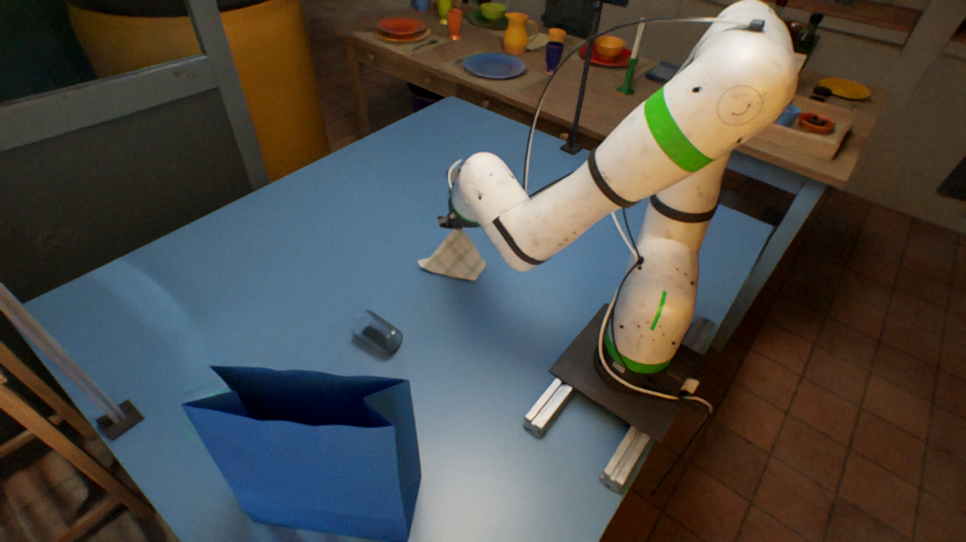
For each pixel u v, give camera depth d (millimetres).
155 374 1007
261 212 1408
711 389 1934
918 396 1954
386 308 1169
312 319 1134
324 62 4072
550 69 2223
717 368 2009
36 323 726
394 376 1034
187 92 1414
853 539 1551
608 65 2329
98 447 1648
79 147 1290
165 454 888
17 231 1275
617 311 909
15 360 1359
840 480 1688
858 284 2415
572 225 800
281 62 2219
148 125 1390
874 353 2103
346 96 3634
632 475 903
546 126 2040
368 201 1469
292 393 694
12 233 1270
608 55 2317
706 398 1903
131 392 975
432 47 2392
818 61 2763
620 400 964
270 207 1426
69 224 1357
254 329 1104
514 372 1056
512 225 866
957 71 2436
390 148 1692
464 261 1258
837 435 1812
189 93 1420
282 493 710
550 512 849
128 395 970
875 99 1835
